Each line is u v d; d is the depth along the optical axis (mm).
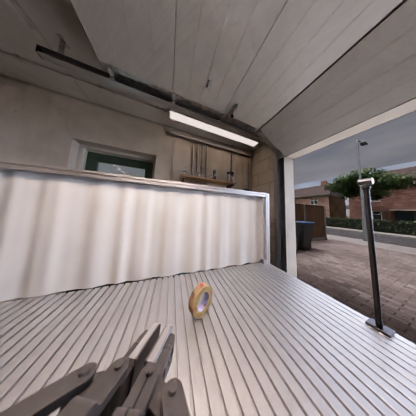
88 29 634
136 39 664
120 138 1331
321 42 644
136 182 702
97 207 658
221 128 1526
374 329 459
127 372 70
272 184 1652
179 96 983
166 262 764
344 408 266
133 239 718
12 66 951
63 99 1163
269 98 970
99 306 508
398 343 411
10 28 744
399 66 633
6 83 1023
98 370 310
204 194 909
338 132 996
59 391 56
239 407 268
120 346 366
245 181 2016
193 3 540
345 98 820
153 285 662
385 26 570
